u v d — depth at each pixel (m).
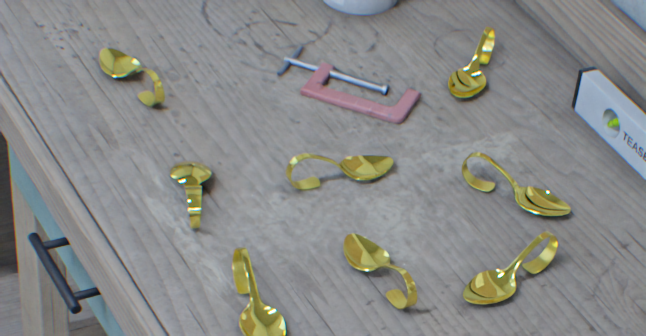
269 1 1.922
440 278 1.573
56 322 2.149
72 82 1.747
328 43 1.868
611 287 1.594
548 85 1.857
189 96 1.754
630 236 1.660
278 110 1.755
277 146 1.705
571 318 1.551
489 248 1.617
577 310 1.561
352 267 1.570
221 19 1.879
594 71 1.794
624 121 1.743
